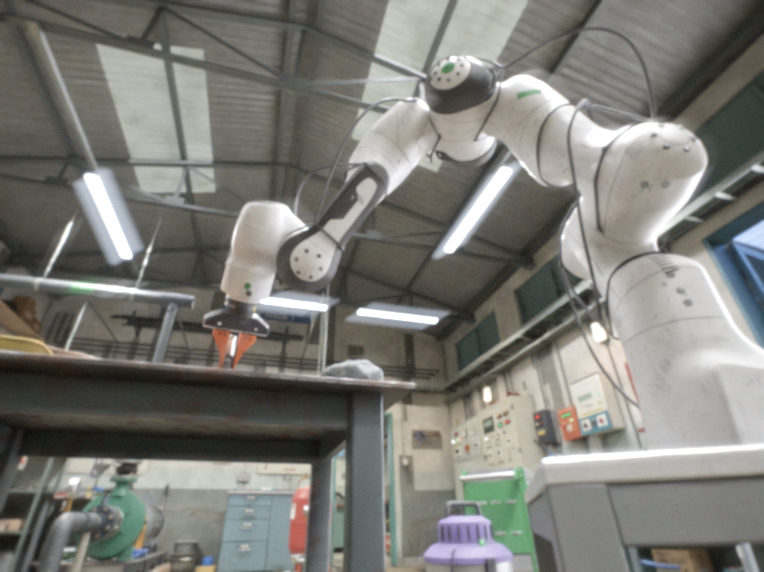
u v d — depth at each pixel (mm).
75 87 3434
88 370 513
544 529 337
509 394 4842
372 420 599
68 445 837
